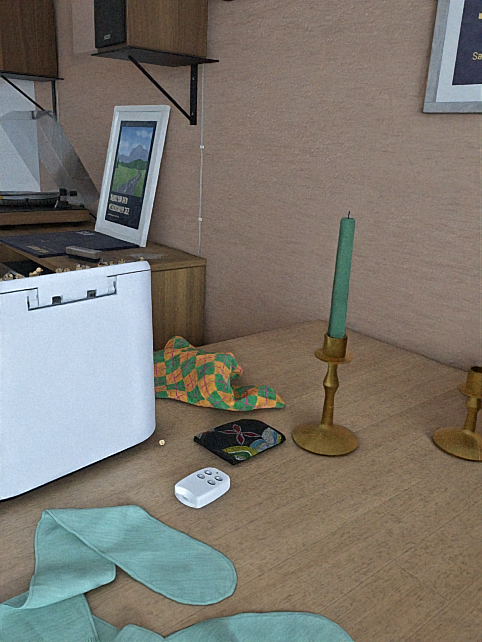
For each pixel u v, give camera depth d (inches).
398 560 21.15
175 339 39.81
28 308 21.75
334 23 44.96
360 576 20.27
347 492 25.13
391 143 42.62
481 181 37.68
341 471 26.72
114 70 73.18
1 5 77.69
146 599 18.78
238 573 20.11
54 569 19.69
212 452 27.53
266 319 57.28
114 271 24.10
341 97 45.57
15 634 17.02
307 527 22.70
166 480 25.32
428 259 41.72
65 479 25.01
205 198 62.13
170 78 63.71
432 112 38.89
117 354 25.15
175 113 64.03
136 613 18.21
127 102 71.90
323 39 46.06
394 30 40.93
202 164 61.57
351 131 45.33
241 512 23.41
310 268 51.31
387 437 30.07
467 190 38.54
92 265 56.71
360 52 43.49
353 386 36.22
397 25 40.68
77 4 78.23
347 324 48.91
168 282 60.35
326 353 27.63
